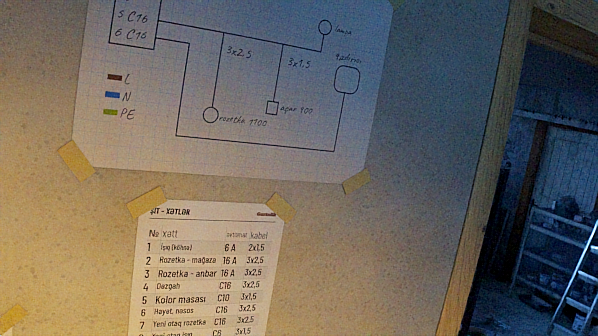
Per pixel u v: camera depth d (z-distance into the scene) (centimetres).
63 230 43.8
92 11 40.6
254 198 51.8
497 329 484.0
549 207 575.8
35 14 38.7
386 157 58.2
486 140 65.2
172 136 46.4
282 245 54.6
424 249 64.5
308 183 54.3
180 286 50.2
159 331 50.2
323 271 57.9
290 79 50.4
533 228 557.1
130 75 43.4
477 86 62.3
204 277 51.2
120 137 44.2
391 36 54.8
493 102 64.2
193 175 48.3
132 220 46.6
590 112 554.9
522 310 543.5
